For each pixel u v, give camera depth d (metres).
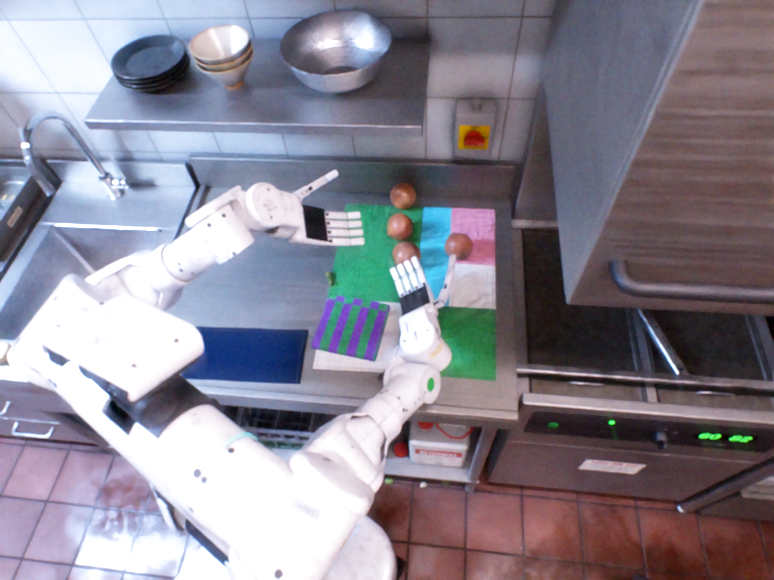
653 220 0.628
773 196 0.575
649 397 1.231
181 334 0.535
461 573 1.756
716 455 1.308
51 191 1.338
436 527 1.840
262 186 0.919
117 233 1.568
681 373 1.224
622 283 0.678
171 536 1.884
